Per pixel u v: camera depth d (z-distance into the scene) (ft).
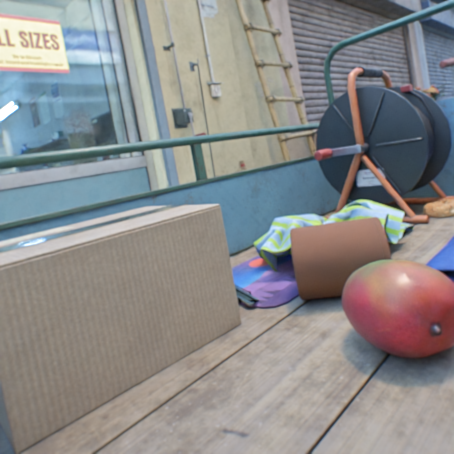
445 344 1.081
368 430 0.915
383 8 17.351
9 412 1.042
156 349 1.346
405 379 1.077
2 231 1.746
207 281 1.516
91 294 1.213
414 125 2.739
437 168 3.169
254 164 10.312
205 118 9.029
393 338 1.084
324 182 3.740
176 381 1.270
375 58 17.081
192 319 1.455
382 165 2.956
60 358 1.138
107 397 1.220
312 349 1.322
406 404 0.979
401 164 2.850
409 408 0.963
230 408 1.087
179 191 2.480
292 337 1.430
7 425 1.071
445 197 3.241
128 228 1.333
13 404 1.049
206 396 1.162
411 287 1.098
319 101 13.439
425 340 1.062
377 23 17.618
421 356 1.104
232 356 1.370
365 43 16.488
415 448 0.841
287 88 11.693
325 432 0.943
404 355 1.104
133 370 1.284
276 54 11.454
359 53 15.996
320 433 0.935
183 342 1.421
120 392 1.249
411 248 2.227
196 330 1.463
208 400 1.141
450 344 1.089
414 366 1.128
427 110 3.127
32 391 1.082
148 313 1.337
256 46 10.824
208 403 1.127
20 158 1.826
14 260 1.086
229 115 9.804
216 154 9.361
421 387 1.032
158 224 1.392
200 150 2.644
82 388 1.172
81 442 1.052
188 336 1.437
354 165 3.015
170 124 8.466
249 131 3.024
